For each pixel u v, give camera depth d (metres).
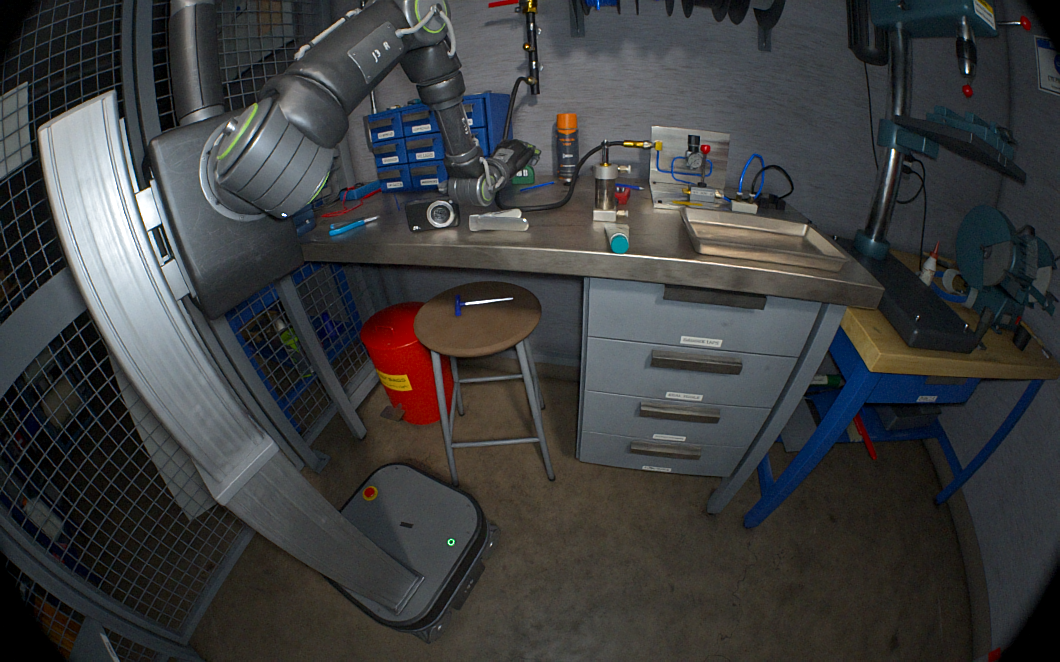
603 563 0.836
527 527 0.960
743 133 0.802
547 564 0.849
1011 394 0.350
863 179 0.715
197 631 0.423
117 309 0.146
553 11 0.752
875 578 0.508
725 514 0.904
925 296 0.434
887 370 0.394
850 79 0.571
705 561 0.783
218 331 0.736
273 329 1.619
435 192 0.948
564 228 0.601
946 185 0.554
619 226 0.588
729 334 0.562
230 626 0.504
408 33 0.274
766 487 0.788
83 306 0.323
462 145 0.479
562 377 1.521
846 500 0.799
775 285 0.446
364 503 0.793
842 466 0.920
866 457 0.911
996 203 0.429
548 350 1.461
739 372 0.572
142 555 0.553
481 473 1.143
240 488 0.260
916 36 0.260
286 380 1.578
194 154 0.206
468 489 1.087
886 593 0.440
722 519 0.891
